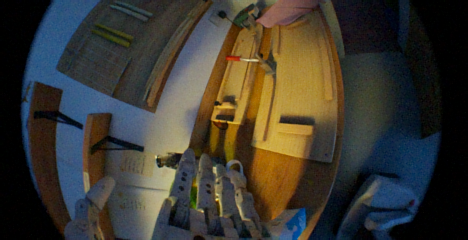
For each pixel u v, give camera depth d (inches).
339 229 11.01
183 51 20.04
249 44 19.87
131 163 14.12
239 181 4.52
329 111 7.95
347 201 18.60
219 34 25.07
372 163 17.10
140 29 13.67
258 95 15.84
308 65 10.56
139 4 12.18
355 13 25.59
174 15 17.20
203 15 22.04
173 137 19.31
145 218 13.55
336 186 24.05
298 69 11.43
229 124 18.44
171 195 2.15
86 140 5.66
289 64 12.53
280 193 9.23
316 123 8.60
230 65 22.58
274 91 13.06
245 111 16.12
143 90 15.37
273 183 10.21
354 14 26.23
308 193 7.37
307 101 9.81
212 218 2.09
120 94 12.95
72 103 7.20
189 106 21.29
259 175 11.72
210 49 23.75
